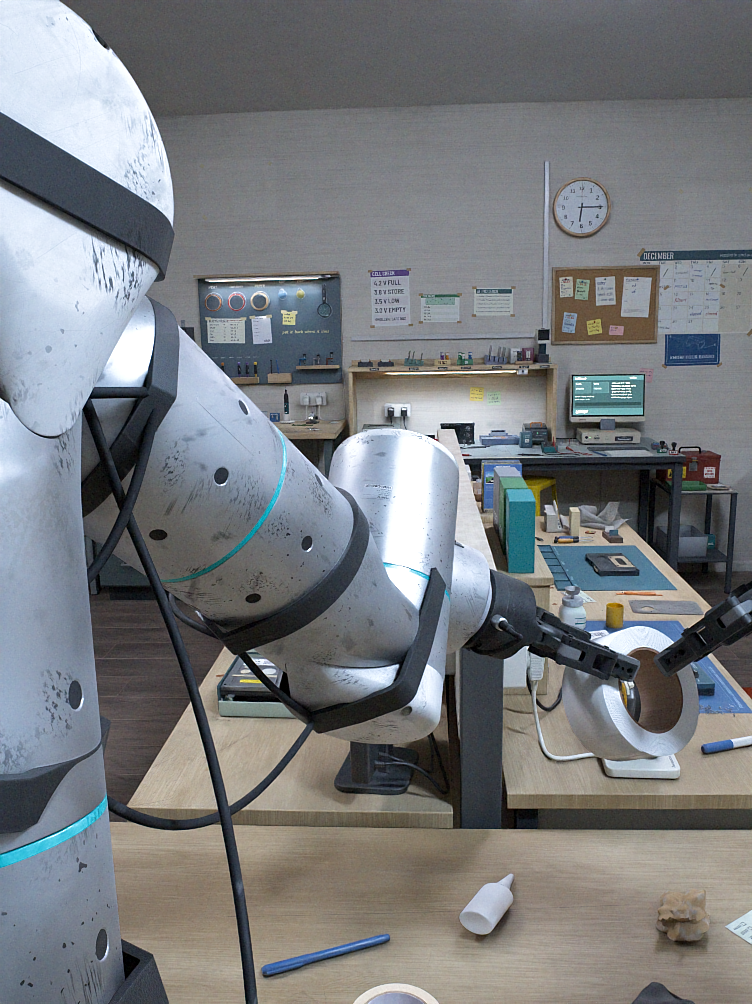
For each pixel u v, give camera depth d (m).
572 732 1.306
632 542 2.536
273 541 0.413
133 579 4.360
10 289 0.211
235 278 4.485
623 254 4.427
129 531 0.347
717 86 4.031
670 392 4.561
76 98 0.235
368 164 4.409
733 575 4.657
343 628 0.471
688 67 3.722
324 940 0.924
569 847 1.081
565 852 1.071
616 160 4.332
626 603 1.989
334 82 3.886
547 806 1.140
